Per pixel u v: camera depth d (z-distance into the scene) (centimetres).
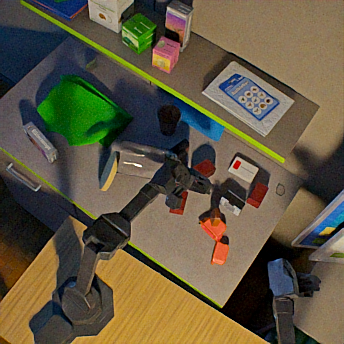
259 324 199.6
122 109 185.7
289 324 115.2
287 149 135.5
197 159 180.9
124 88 193.7
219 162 181.0
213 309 154.6
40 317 149.5
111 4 140.7
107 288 154.6
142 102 191.1
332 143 153.1
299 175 179.1
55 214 209.6
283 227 219.2
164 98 192.7
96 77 195.4
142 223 167.8
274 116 138.8
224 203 171.0
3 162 195.7
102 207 169.5
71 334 144.8
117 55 147.0
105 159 178.3
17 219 258.7
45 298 152.4
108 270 158.3
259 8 128.8
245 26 137.5
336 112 141.1
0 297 238.6
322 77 133.9
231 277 160.9
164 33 152.5
